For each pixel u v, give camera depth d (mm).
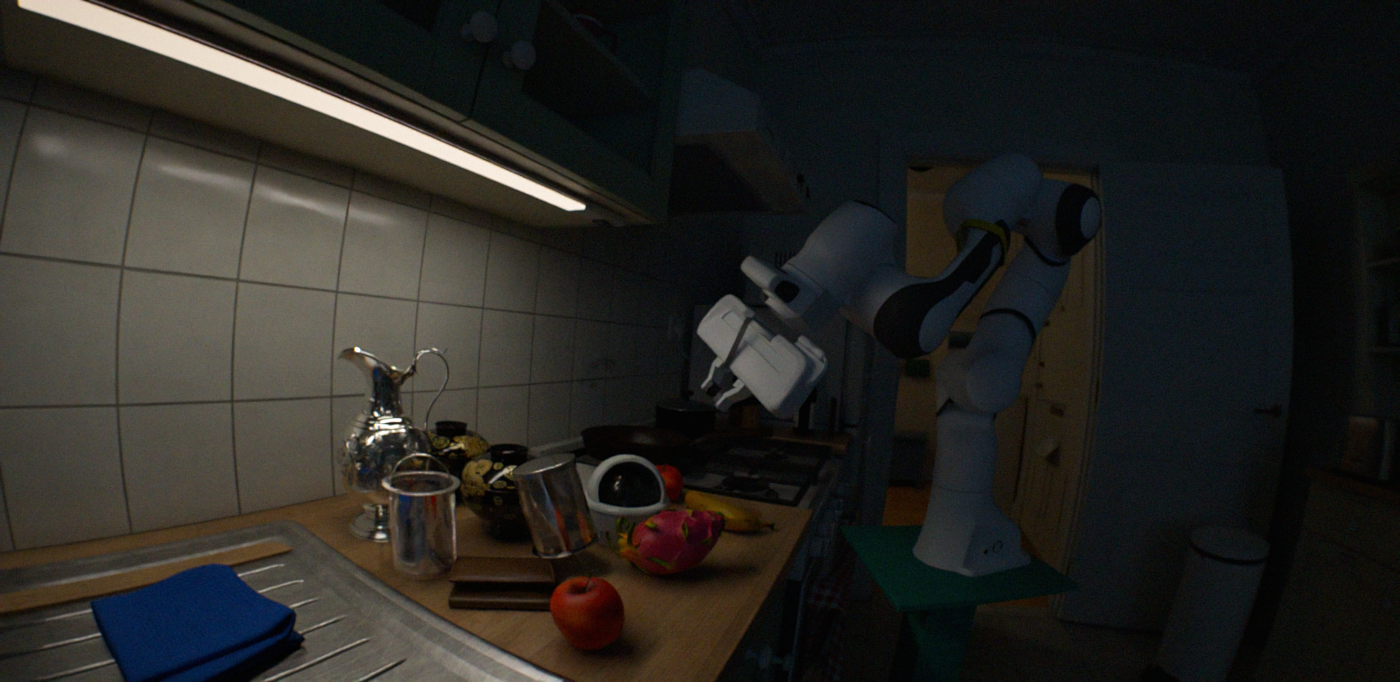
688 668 348
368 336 625
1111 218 1716
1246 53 1334
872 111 2149
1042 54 1863
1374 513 582
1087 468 1772
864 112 2161
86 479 238
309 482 526
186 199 351
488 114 461
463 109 428
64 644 114
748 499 853
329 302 559
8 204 149
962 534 738
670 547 495
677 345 1643
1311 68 1035
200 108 318
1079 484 1814
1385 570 485
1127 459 1635
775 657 752
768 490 1008
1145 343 1624
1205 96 1586
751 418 1484
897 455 4009
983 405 697
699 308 1748
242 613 246
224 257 408
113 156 256
